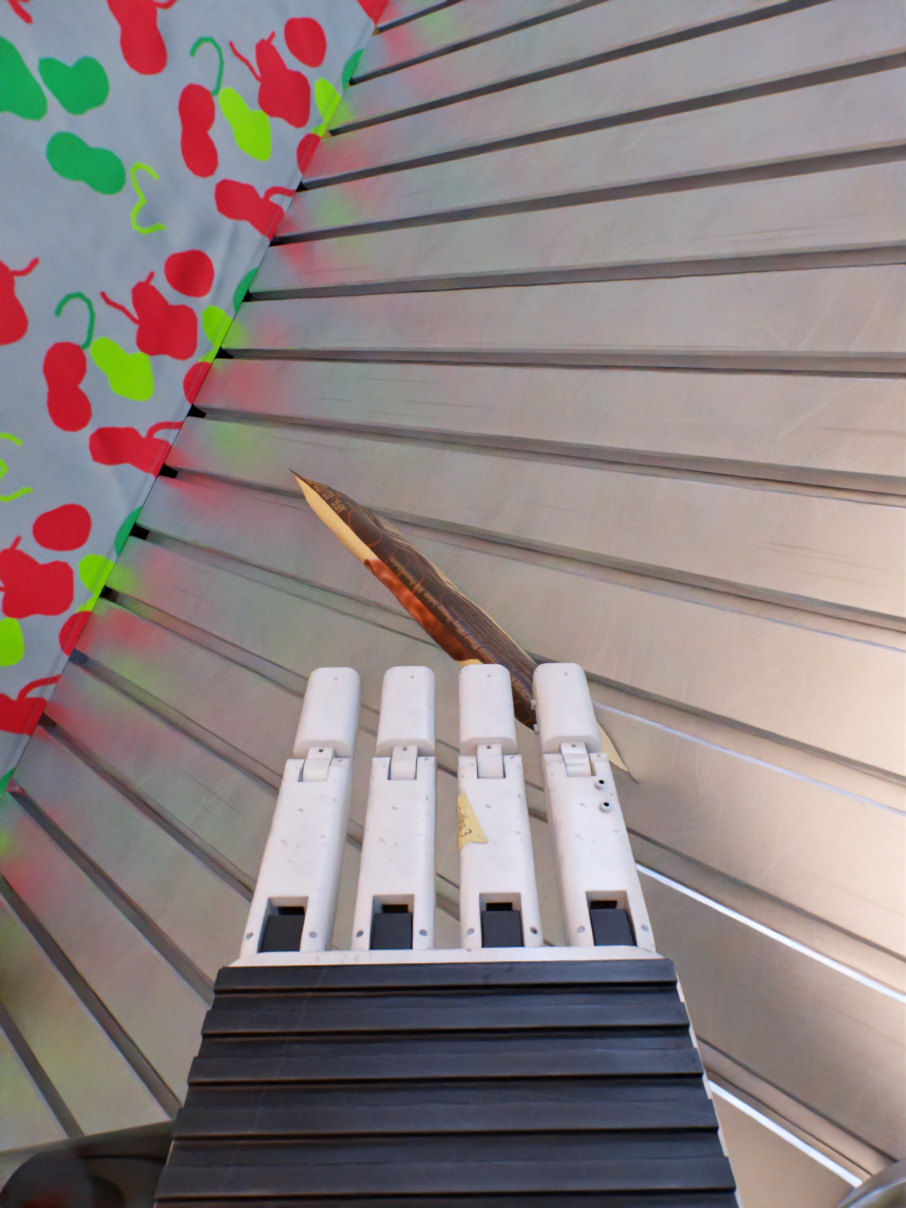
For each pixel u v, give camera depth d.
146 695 0.476
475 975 0.123
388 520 0.405
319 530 0.416
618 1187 0.097
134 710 0.456
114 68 0.467
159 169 0.498
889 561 0.246
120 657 0.485
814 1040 0.214
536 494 0.338
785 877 0.232
